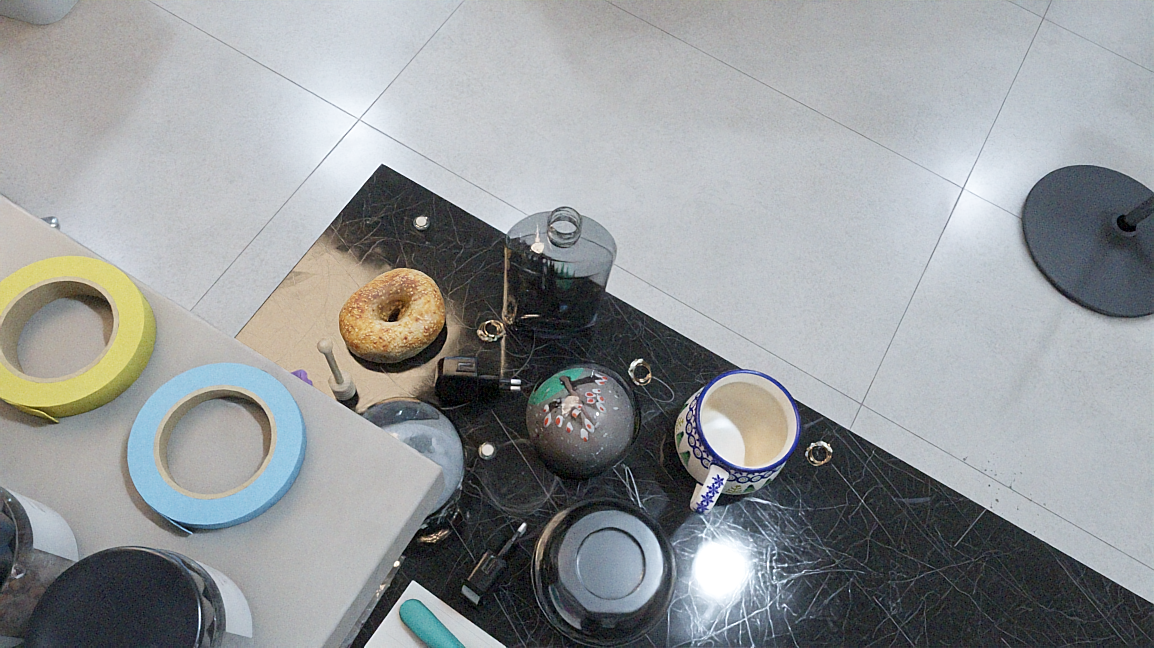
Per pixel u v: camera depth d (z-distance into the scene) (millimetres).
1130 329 1817
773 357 1711
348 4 1948
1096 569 1607
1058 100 2043
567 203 1802
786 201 1857
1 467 293
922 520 780
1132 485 1680
